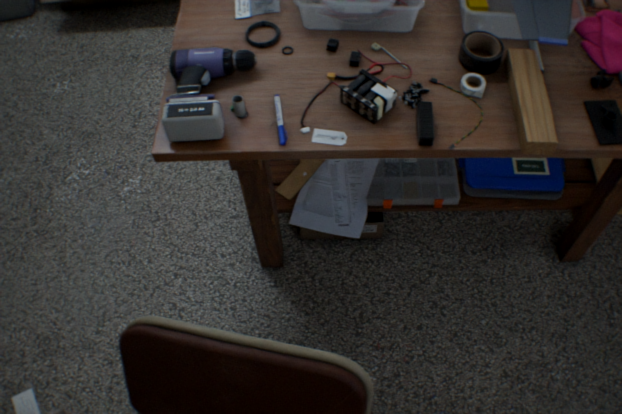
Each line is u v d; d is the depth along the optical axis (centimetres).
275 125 127.8
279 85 133.4
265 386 96.9
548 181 174.2
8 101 228.9
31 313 183.4
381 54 137.5
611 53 136.1
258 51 138.9
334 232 178.6
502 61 136.1
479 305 182.1
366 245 193.4
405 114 128.5
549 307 181.0
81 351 177.1
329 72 135.0
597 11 144.9
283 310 183.0
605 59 134.9
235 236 196.0
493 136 125.3
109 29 247.1
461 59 134.3
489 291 184.3
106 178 208.6
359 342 177.4
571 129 126.0
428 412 166.4
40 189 207.1
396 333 178.5
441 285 185.8
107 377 173.0
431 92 131.5
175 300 185.2
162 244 195.1
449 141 124.8
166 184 206.7
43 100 228.3
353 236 179.3
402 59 136.6
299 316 181.9
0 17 252.2
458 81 133.1
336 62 136.5
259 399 99.1
